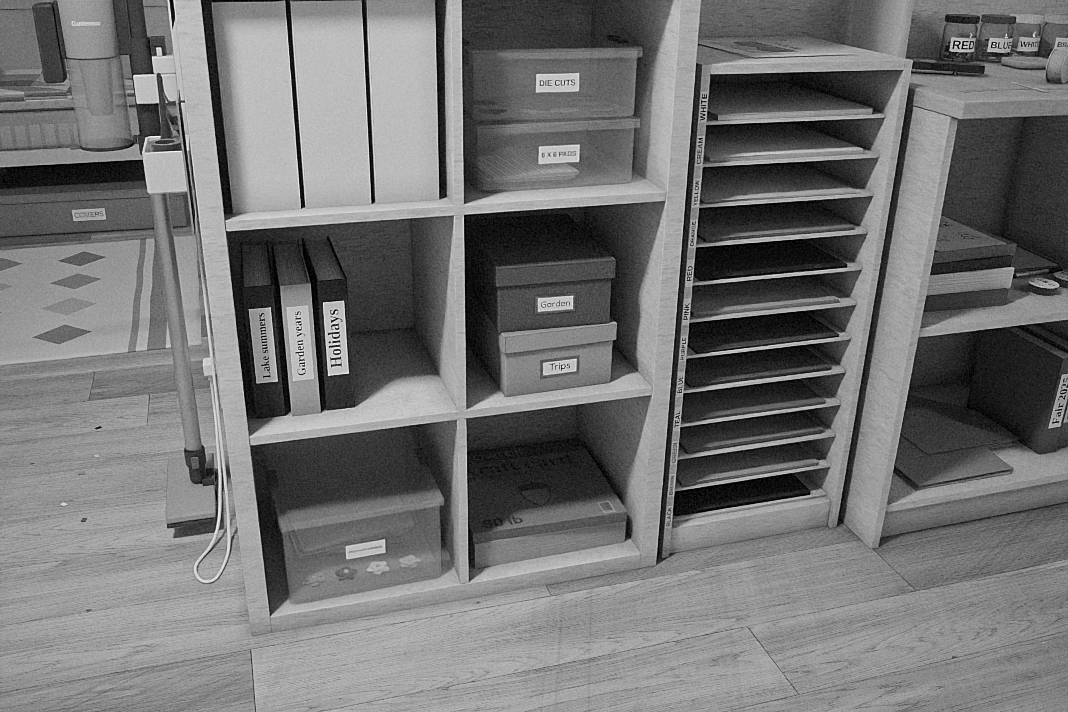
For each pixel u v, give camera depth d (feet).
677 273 5.614
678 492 6.788
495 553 6.172
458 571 6.046
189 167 5.431
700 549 6.601
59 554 6.415
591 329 5.715
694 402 6.479
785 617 5.974
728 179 6.157
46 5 5.416
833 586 6.257
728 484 6.893
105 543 6.538
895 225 6.026
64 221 12.573
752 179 6.169
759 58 5.502
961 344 8.157
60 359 9.131
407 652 5.638
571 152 5.347
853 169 6.158
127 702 5.232
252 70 4.646
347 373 5.477
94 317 10.062
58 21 5.471
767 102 5.879
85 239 12.444
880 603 6.105
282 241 6.199
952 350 8.154
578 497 6.474
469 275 6.240
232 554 6.457
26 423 8.021
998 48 6.781
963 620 5.965
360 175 4.994
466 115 5.341
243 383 5.677
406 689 5.369
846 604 6.094
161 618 5.860
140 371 8.954
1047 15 6.943
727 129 6.332
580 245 5.799
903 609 6.054
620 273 6.177
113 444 7.738
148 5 14.501
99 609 5.922
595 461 7.014
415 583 6.031
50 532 6.638
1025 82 6.031
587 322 5.704
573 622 5.903
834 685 5.446
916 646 5.746
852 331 6.355
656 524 6.295
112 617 5.857
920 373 8.149
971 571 6.417
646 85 5.500
